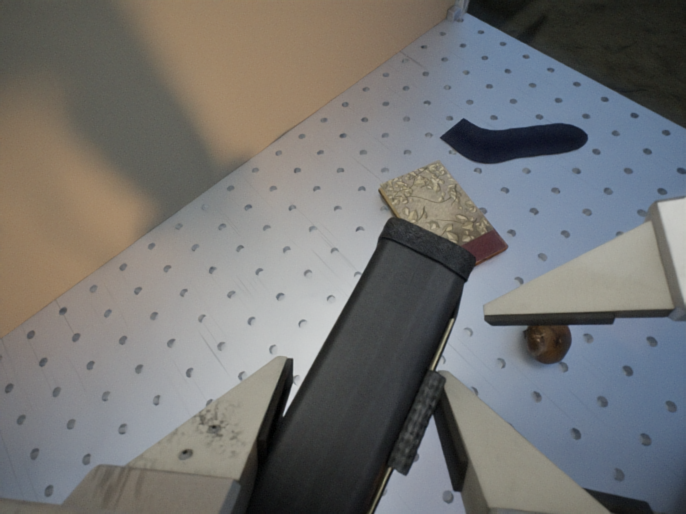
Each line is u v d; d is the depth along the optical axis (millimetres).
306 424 79
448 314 89
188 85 408
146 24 337
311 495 73
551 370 398
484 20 1904
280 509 73
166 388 430
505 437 78
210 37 387
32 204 382
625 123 525
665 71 1641
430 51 625
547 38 1799
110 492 58
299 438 78
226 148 514
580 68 1695
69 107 341
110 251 501
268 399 86
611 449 363
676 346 396
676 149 499
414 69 611
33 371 454
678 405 373
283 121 555
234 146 522
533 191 493
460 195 479
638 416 372
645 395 380
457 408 86
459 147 532
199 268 493
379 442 77
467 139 537
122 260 510
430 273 91
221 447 71
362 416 79
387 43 594
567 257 450
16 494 398
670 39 1718
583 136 519
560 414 380
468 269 92
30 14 278
